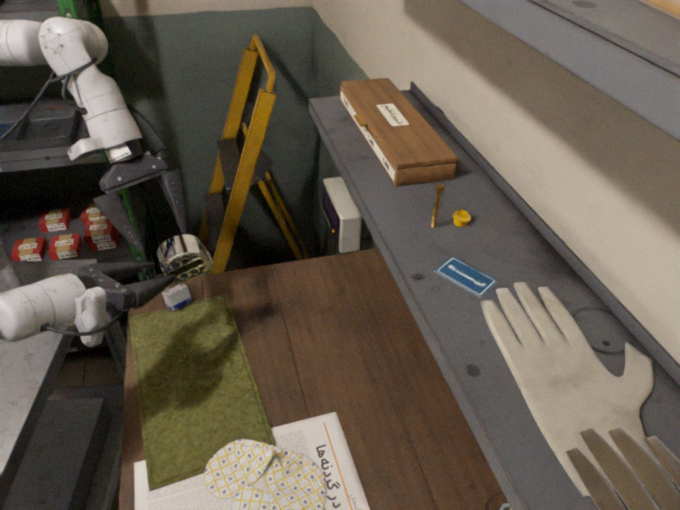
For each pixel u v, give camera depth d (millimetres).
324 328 1143
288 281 1254
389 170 785
